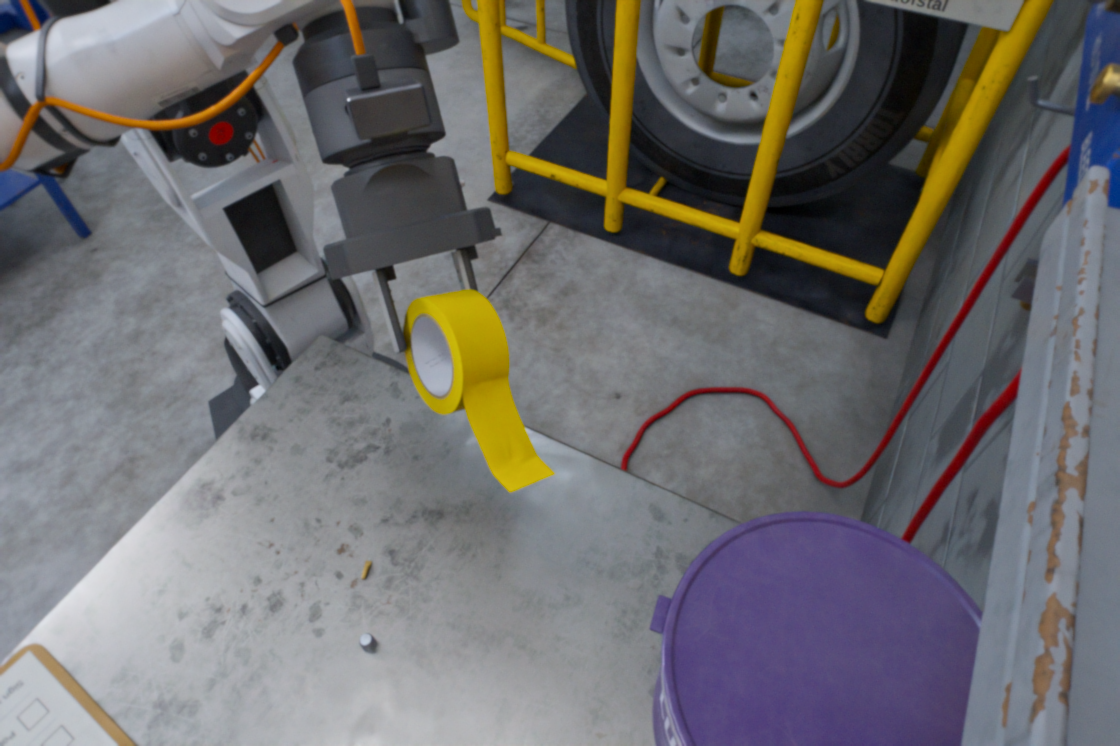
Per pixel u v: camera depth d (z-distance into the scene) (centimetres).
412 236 47.9
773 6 310.3
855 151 188.9
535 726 49.7
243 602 55.2
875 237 214.9
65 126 44.3
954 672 38.6
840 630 40.1
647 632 53.7
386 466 62.8
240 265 92.8
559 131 250.2
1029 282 73.2
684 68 192.2
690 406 176.7
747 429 172.3
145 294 201.5
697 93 195.6
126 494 161.8
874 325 192.6
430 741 49.1
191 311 197.4
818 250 185.5
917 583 41.8
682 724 36.9
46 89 43.0
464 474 62.3
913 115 176.5
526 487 61.4
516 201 226.1
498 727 49.6
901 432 150.5
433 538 58.5
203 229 87.2
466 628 53.9
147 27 43.3
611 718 50.0
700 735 36.8
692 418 174.4
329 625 54.1
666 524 59.2
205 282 204.5
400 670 52.0
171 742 49.1
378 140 44.6
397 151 46.9
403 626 54.0
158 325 194.1
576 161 239.2
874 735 36.7
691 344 189.3
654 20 193.3
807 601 41.1
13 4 278.6
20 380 182.4
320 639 53.4
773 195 211.4
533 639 53.4
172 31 43.5
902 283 178.1
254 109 85.7
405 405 66.9
